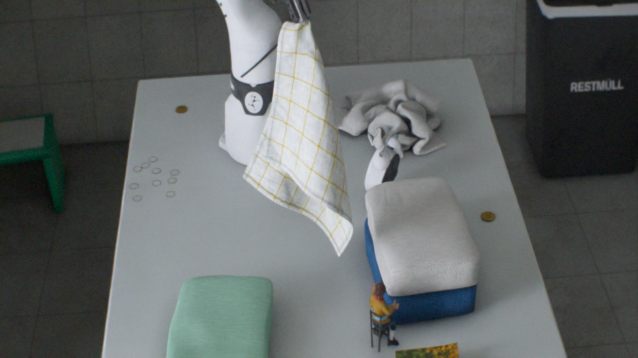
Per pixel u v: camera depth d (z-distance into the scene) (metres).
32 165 4.310
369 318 2.064
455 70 2.754
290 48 1.888
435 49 4.383
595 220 3.956
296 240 2.248
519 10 4.348
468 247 2.042
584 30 3.926
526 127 4.356
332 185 1.936
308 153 1.928
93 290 3.725
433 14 4.329
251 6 2.375
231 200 2.358
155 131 2.572
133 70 4.323
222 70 4.350
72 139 4.409
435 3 4.313
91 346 3.514
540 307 2.074
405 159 2.460
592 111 4.055
